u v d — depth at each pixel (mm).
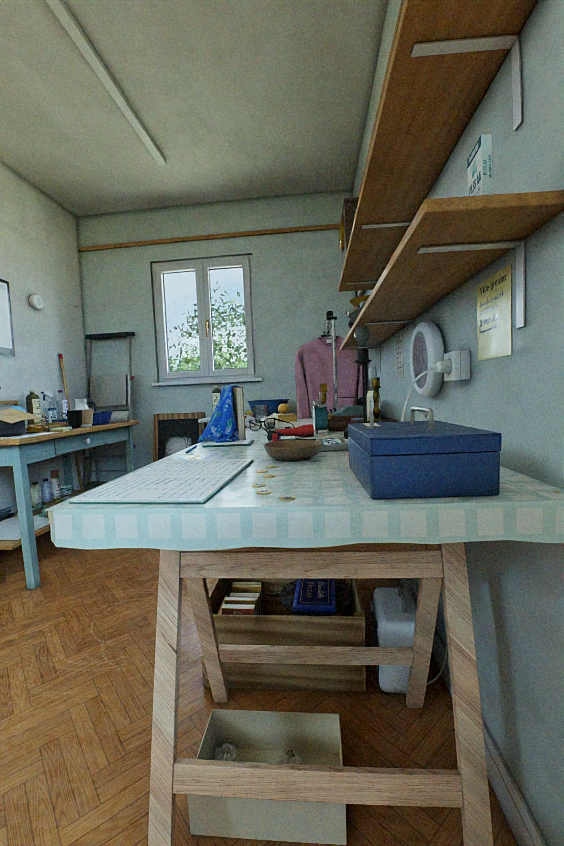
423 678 979
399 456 516
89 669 1237
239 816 726
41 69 1742
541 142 575
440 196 1037
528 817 652
